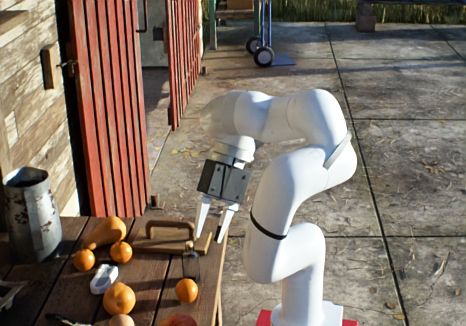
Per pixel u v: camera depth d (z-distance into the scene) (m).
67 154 2.440
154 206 3.664
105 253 1.608
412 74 6.138
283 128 1.143
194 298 1.417
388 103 5.356
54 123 2.290
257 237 1.113
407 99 5.458
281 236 1.090
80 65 2.383
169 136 4.647
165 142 4.547
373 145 4.533
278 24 8.062
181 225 1.620
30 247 1.534
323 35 7.543
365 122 4.944
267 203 1.067
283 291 1.276
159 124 4.864
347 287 2.985
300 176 1.042
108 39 2.767
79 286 1.475
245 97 1.168
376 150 4.453
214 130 1.224
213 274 1.534
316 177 1.061
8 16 1.388
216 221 1.766
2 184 1.636
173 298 1.443
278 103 1.153
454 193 3.869
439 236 3.418
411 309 2.832
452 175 4.099
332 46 7.072
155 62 6.141
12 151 1.914
